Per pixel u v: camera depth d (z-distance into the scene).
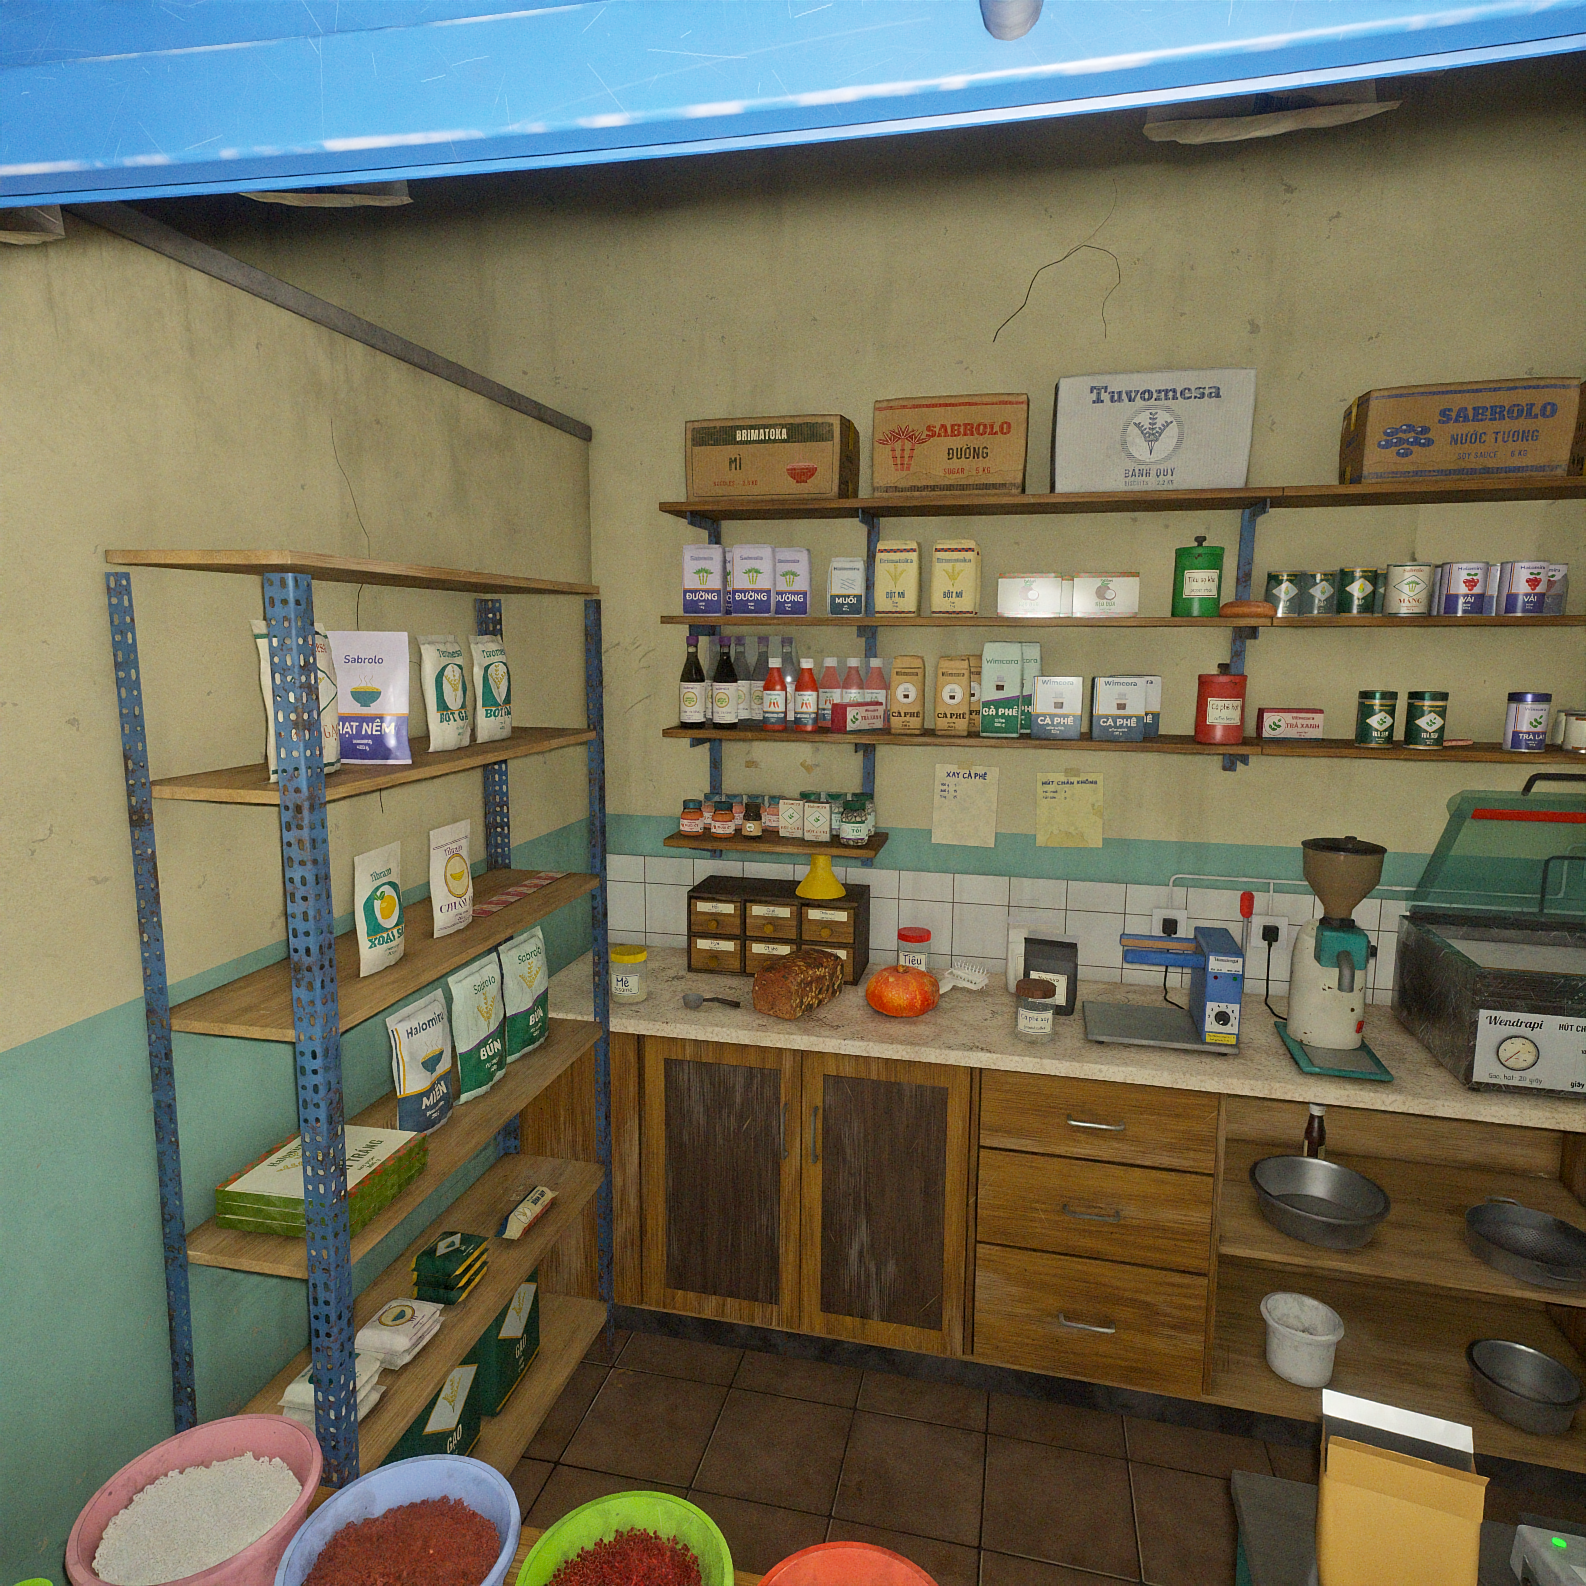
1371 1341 2.545
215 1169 1.685
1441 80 2.365
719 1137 2.508
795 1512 2.164
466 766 1.813
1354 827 2.622
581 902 2.994
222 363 1.632
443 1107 1.948
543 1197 2.313
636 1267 2.618
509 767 2.551
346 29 0.372
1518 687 2.499
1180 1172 2.276
